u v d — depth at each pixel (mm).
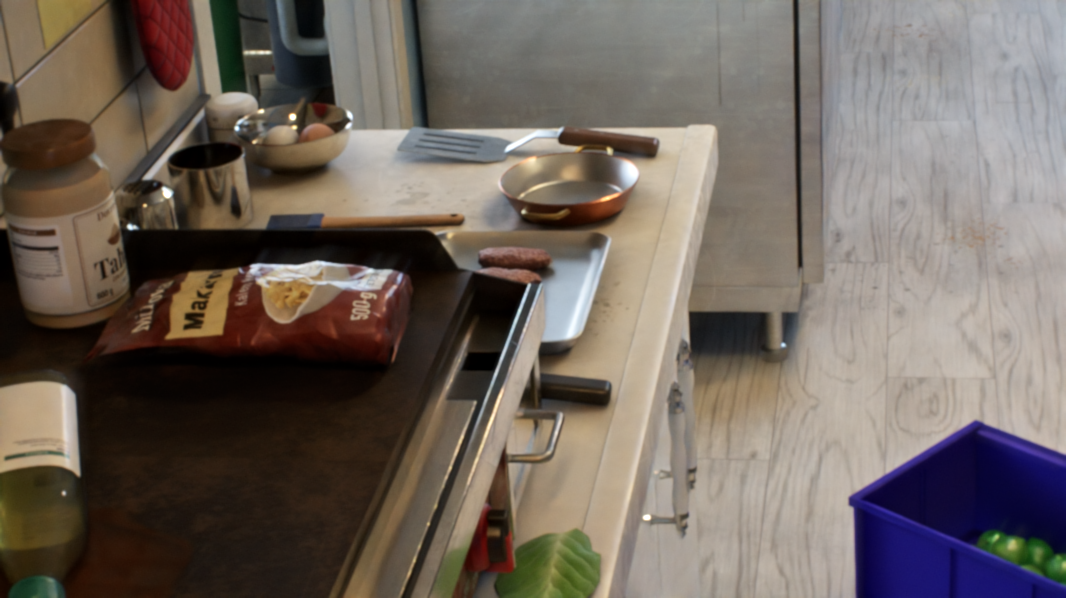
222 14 4175
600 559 1588
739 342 3914
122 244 1653
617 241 2143
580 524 1649
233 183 2217
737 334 3945
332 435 1454
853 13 5642
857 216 4408
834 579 3174
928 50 5328
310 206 2285
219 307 1549
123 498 1395
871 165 4658
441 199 2278
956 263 4164
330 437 1452
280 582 1288
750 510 3371
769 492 3417
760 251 3700
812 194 3641
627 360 1895
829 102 3931
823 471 3466
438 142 2403
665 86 3595
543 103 3644
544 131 2379
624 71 3595
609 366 1892
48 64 2059
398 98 3527
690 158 2328
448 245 2138
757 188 3649
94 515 1376
